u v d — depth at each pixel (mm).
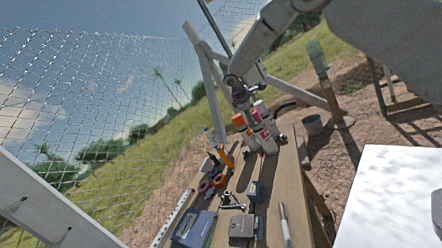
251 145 696
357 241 365
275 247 320
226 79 393
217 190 618
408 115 1190
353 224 396
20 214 460
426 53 181
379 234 354
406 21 176
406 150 476
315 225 557
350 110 1655
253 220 389
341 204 932
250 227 377
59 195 539
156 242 524
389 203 391
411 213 353
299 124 2020
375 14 186
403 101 1193
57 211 519
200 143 3672
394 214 368
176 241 472
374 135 1213
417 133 1032
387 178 441
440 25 164
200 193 646
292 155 537
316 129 1593
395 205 381
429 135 978
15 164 485
